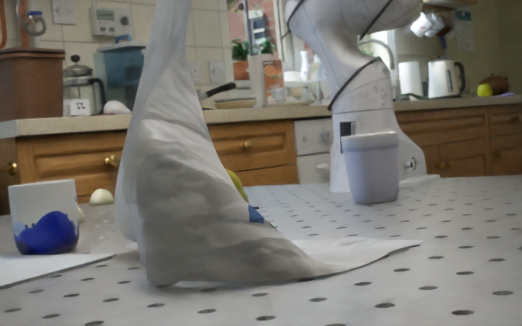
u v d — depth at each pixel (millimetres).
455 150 3305
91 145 1881
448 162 3198
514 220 769
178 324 457
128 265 718
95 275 677
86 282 643
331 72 1342
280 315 454
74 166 1842
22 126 1718
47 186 840
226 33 3089
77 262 748
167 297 544
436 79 3797
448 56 4431
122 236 976
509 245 622
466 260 574
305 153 2508
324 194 1340
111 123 1905
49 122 1771
